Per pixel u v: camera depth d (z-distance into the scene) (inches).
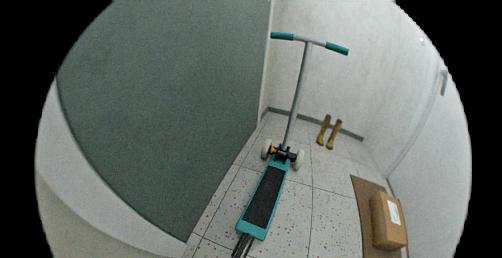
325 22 18.19
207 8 4.43
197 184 14.79
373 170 29.97
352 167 29.64
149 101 5.60
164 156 8.56
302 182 24.50
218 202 20.03
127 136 4.92
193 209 15.05
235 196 21.16
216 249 14.73
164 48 4.41
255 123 35.35
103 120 3.05
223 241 15.68
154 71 4.83
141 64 3.71
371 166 31.35
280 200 21.26
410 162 17.55
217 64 10.39
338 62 27.56
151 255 8.42
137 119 5.26
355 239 15.71
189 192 13.40
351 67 26.56
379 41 12.86
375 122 34.00
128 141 5.09
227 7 5.87
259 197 18.64
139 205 6.72
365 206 20.13
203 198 17.25
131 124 4.95
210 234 16.15
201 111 11.40
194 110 10.34
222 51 9.94
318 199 21.77
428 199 9.07
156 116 6.64
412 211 13.69
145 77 4.48
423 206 10.27
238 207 19.76
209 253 14.18
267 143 25.41
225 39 9.17
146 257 7.67
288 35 9.92
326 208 20.41
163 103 6.77
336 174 27.00
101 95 2.37
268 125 40.79
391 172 25.60
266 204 17.88
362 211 19.30
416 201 13.14
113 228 4.13
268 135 36.05
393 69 16.97
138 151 6.03
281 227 17.82
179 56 5.90
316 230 17.46
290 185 23.75
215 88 12.06
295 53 31.08
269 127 39.80
